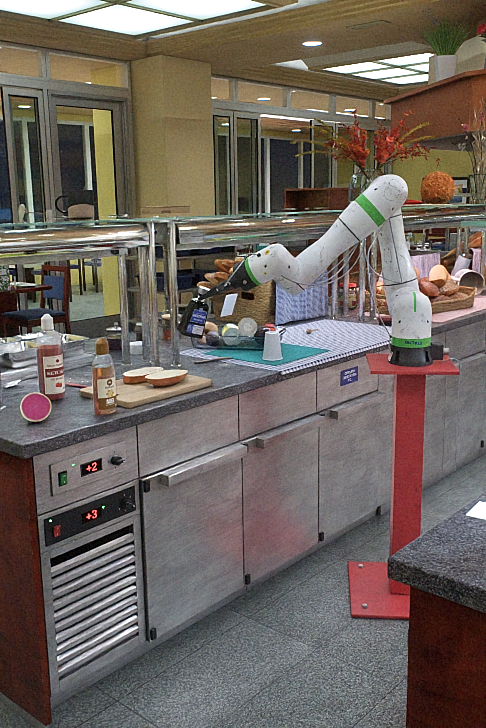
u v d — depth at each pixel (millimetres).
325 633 2619
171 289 2720
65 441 2017
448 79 5599
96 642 2249
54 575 2100
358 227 2553
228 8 6483
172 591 2451
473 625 1170
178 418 2385
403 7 6003
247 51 7667
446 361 2695
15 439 1965
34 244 2259
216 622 2698
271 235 3077
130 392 2341
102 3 6252
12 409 2248
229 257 5810
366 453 3257
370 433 3261
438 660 1223
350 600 2803
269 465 2752
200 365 2794
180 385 2417
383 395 3230
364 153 3816
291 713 2219
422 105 6206
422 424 2690
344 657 2482
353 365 3111
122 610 2328
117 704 2272
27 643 2120
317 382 2933
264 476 2738
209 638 2601
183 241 2713
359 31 6832
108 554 2252
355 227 2553
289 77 9643
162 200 8116
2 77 7012
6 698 2271
